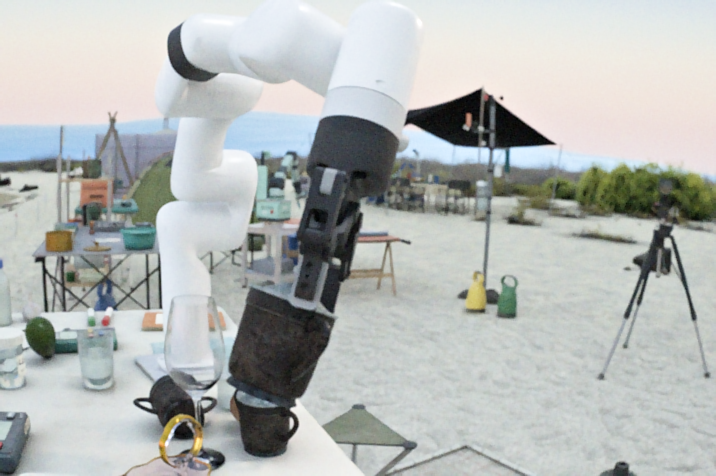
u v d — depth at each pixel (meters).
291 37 0.538
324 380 3.198
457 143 18.800
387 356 3.658
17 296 4.535
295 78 0.582
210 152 0.972
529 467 2.215
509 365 3.517
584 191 20.835
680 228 15.057
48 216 11.495
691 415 2.609
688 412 2.652
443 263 7.338
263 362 0.459
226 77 0.862
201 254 7.296
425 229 11.278
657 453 2.240
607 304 5.240
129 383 1.024
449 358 3.646
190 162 0.971
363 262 7.188
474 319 4.629
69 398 0.919
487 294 5.220
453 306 5.056
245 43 0.590
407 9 0.524
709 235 13.395
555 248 9.251
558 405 2.866
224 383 1.071
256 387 0.461
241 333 0.475
